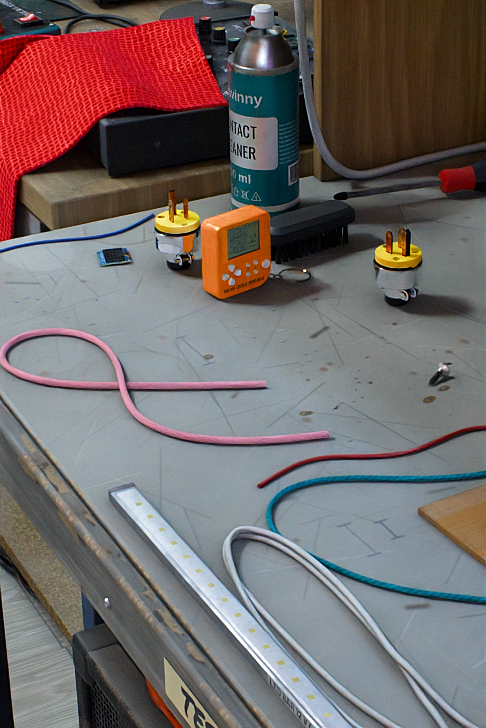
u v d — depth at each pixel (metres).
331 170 1.604
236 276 1.396
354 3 1.542
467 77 1.629
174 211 1.438
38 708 2.220
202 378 1.285
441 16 1.589
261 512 1.129
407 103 1.611
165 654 1.020
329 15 1.536
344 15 1.543
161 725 1.365
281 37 1.468
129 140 1.611
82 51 1.737
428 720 0.948
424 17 1.581
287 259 1.456
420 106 1.619
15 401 1.261
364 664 0.991
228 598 1.030
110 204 1.601
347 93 1.578
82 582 1.136
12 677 2.276
